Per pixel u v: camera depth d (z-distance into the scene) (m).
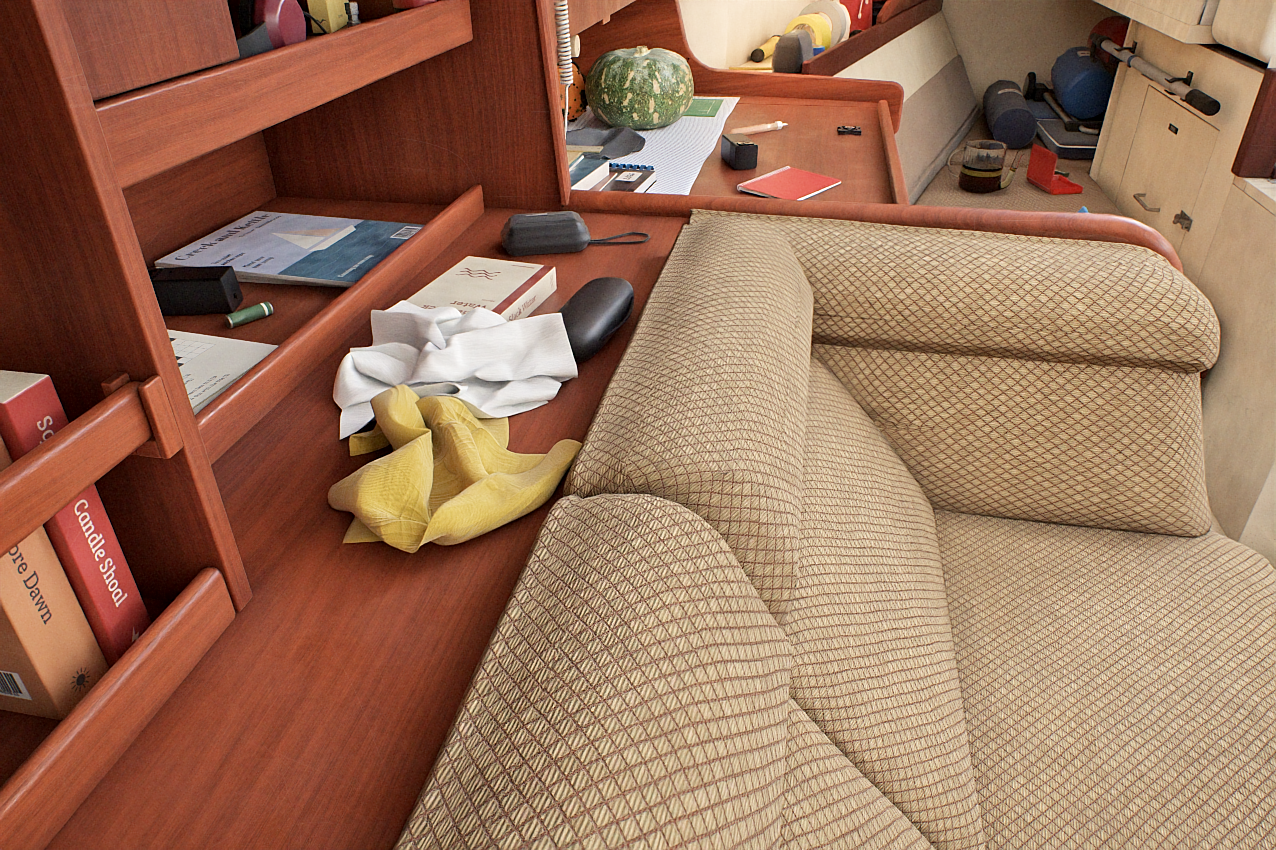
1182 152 2.175
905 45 2.866
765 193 1.407
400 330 0.864
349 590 0.576
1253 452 1.711
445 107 1.201
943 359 1.116
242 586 0.559
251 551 0.611
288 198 1.317
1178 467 1.104
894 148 1.571
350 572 0.591
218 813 0.437
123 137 0.566
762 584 0.639
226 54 0.656
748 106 1.998
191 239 1.148
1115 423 1.090
